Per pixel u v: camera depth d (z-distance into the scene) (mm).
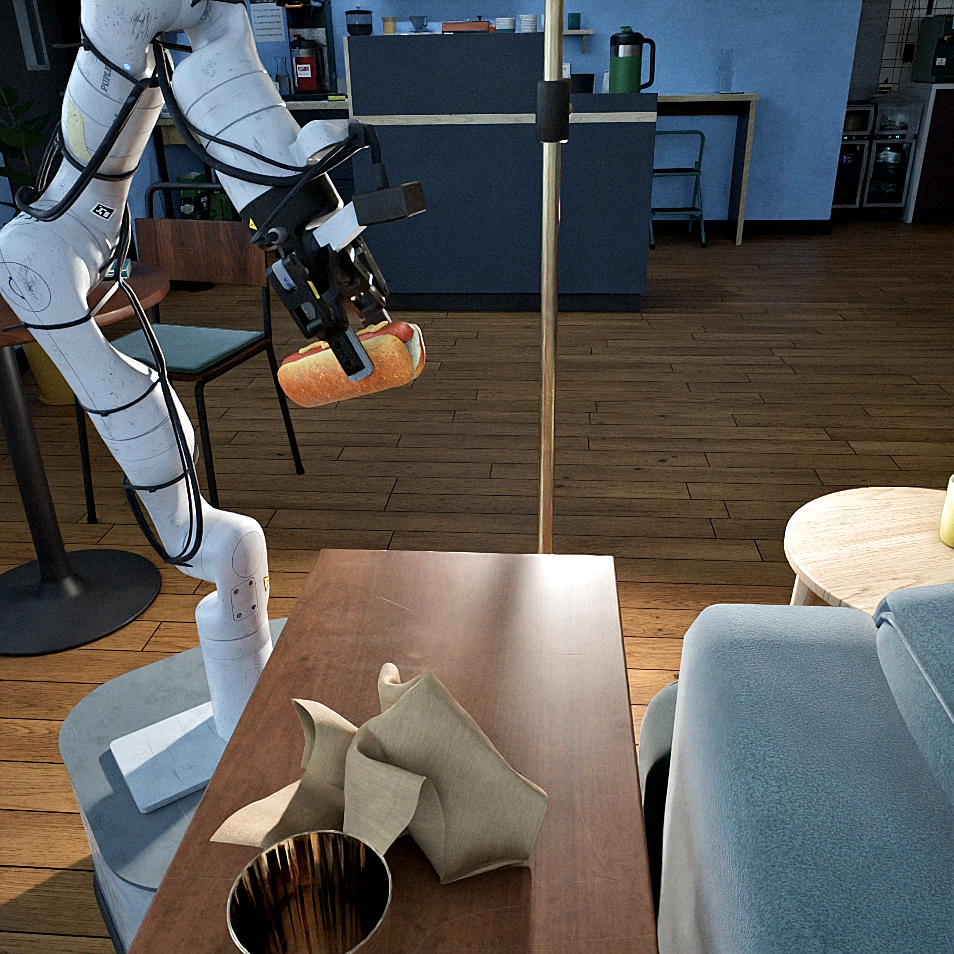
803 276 5018
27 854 1435
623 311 4389
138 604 2066
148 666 1392
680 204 6151
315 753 527
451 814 538
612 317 4303
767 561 2222
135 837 1085
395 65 3963
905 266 5207
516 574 826
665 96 5493
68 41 4232
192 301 4728
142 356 2299
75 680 1838
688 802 609
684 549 2282
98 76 678
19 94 3890
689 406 3205
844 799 486
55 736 1686
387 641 735
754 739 532
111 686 1349
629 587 2124
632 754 612
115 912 1193
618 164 4068
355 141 649
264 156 635
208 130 649
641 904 504
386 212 651
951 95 6123
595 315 4341
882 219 6658
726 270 5189
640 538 2338
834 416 3093
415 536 2368
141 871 1040
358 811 509
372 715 652
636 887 514
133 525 2450
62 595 2056
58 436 3044
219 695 1188
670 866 689
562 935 487
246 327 4249
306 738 527
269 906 437
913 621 574
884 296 4584
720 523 2405
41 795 1550
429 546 2318
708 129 5931
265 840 484
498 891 513
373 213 654
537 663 705
